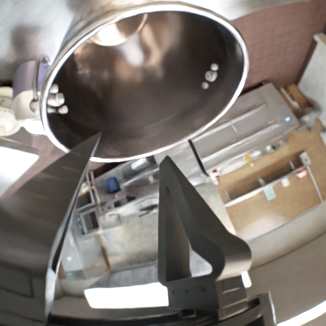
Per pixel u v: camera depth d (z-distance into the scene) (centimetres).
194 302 6.0
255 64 182.0
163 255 8.9
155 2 6.9
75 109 20.5
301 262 171.0
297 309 95.3
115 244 332.8
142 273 281.0
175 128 27.2
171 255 8.9
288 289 135.0
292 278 150.5
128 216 332.7
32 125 40.1
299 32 134.4
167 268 8.5
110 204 271.9
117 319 5.3
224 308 5.0
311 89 214.7
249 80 213.1
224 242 6.4
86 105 23.0
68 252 288.8
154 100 28.6
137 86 29.3
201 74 22.9
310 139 233.0
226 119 226.2
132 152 26.0
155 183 324.0
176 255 9.0
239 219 258.9
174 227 9.6
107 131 24.9
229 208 268.3
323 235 195.5
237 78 17.1
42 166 225.6
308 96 232.6
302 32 134.3
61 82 17.1
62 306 284.5
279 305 117.7
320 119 226.6
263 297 6.2
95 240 337.5
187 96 26.0
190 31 19.5
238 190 268.1
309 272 138.9
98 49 29.0
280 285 151.8
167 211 9.7
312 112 207.8
